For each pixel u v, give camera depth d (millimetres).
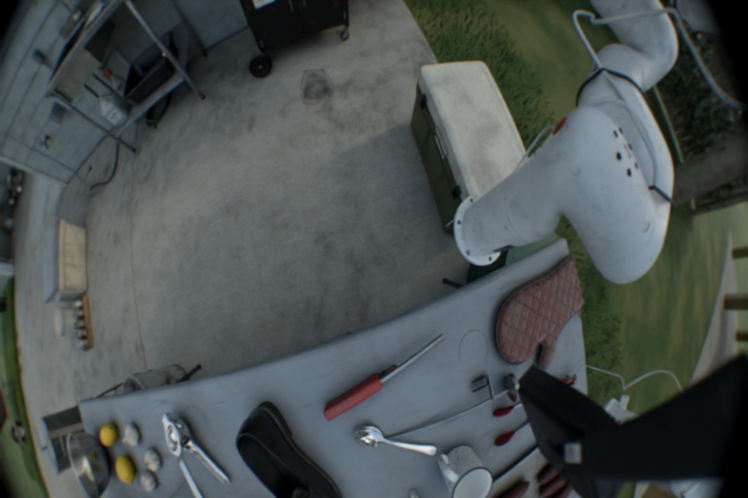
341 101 1251
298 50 1302
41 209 1217
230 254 1158
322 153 1215
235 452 371
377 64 1284
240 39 1330
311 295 1139
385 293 1141
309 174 1203
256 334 1116
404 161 1212
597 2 131
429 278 1149
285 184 1197
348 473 371
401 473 371
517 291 390
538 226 220
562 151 147
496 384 389
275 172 1205
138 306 1120
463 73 845
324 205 1185
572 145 136
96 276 1136
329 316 1129
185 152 1228
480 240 354
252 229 1172
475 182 789
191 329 1113
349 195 1191
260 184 1198
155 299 1127
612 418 72
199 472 362
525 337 371
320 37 1314
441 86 833
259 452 337
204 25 1124
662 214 102
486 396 387
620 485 53
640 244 112
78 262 1043
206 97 1272
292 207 1184
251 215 1180
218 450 370
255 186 1197
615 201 119
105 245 1163
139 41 886
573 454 75
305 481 315
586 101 156
